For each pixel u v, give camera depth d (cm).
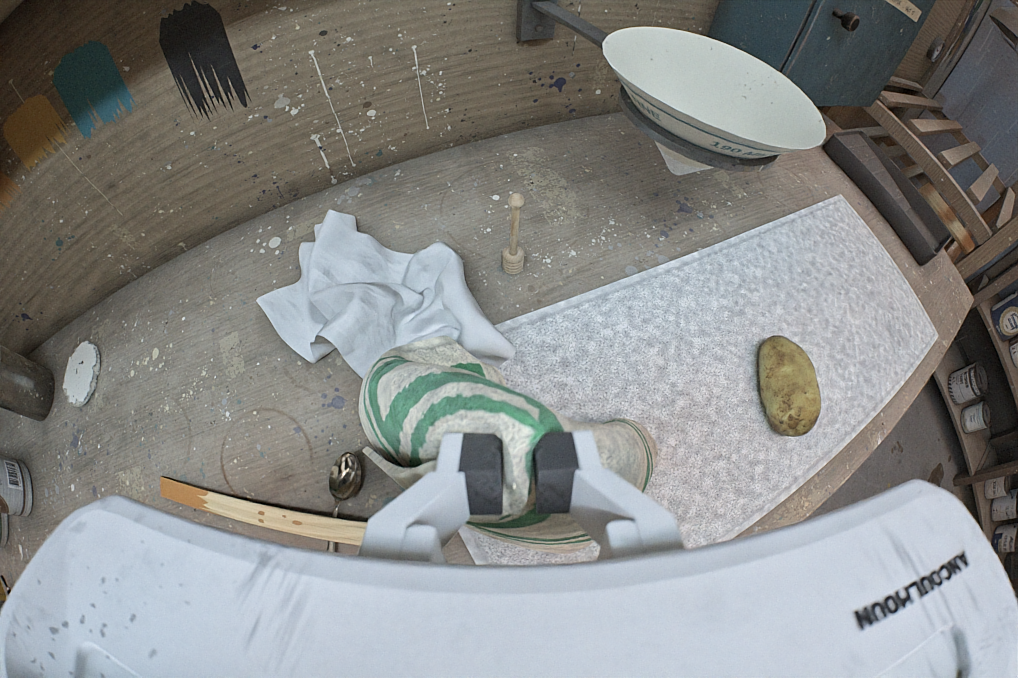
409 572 5.1
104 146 21.8
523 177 44.5
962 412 101.4
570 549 25.7
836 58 32.2
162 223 34.0
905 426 116.2
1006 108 47.7
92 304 35.4
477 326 30.6
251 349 34.5
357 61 30.4
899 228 43.9
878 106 49.8
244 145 32.4
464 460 8.8
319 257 33.5
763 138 21.7
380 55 30.9
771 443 31.1
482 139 47.6
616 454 15.4
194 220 36.6
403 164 45.4
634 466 19.2
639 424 29.4
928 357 35.5
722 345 35.4
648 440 28.3
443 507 7.9
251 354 34.3
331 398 32.8
